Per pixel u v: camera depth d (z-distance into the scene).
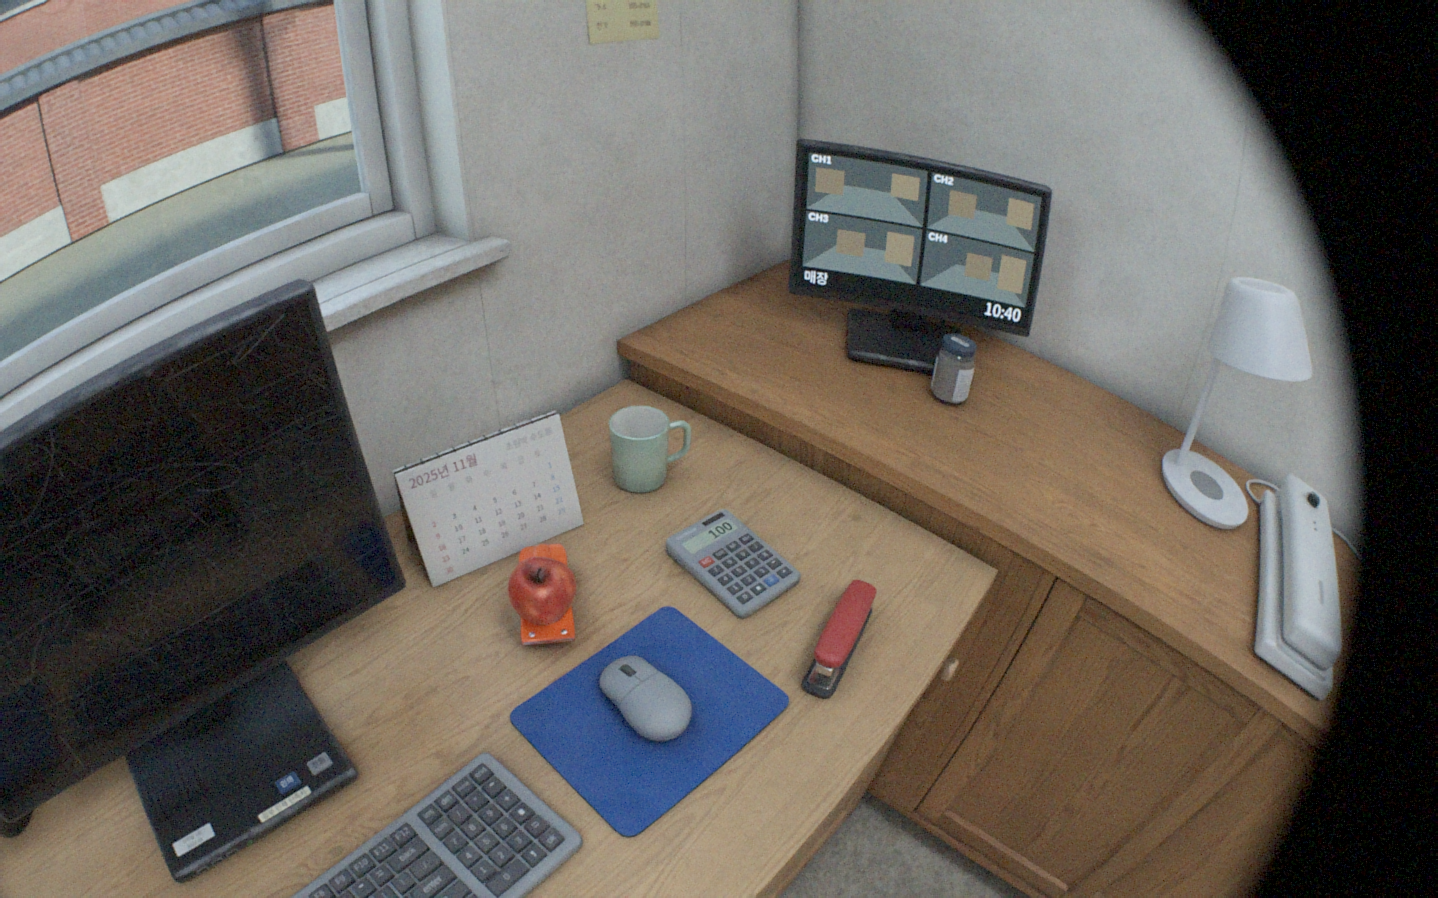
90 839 0.572
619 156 0.983
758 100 1.135
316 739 0.668
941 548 0.849
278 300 0.515
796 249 1.081
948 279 1.010
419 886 0.546
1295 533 0.572
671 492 0.970
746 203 1.248
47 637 0.467
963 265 0.987
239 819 0.592
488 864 0.564
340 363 0.830
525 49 0.782
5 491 0.406
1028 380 1.030
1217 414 0.836
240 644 0.610
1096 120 0.785
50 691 0.481
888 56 1.016
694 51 0.974
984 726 0.957
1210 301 0.767
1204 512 0.723
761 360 1.094
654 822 0.610
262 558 0.595
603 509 0.952
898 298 1.061
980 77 0.908
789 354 1.106
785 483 0.969
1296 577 0.520
